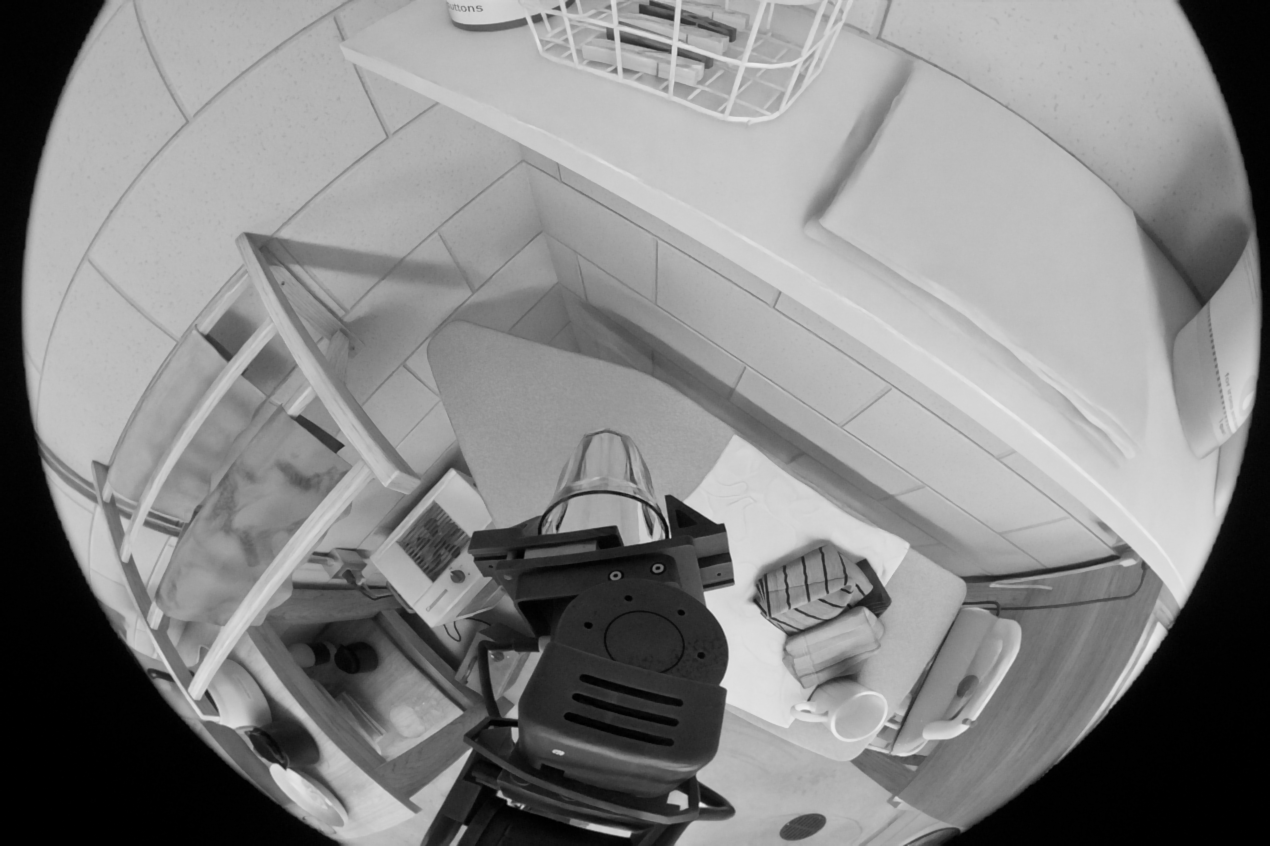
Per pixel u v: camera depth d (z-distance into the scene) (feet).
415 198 2.092
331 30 1.231
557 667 0.332
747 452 2.167
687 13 0.852
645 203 0.686
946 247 0.529
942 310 0.519
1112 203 0.600
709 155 0.679
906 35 0.846
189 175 1.033
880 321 0.531
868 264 0.557
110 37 0.372
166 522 1.323
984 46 0.723
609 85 0.784
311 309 1.829
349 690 2.856
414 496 3.615
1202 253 0.470
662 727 0.284
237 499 0.904
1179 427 0.392
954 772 0.999
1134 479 0.374
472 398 2.329
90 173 0.585
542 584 0.658
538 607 0.722
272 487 1.026
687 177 0.654
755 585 1.791
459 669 3.146
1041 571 1.883
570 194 2.526
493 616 4.030
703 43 0.802
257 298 1.563
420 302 2.530
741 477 2.105
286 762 0.838
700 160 0.673
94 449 0.816
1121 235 0.555
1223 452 0.282
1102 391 0.409
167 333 1.180
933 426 1.828
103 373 0.871
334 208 1.717
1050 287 0.496
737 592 1.823
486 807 0.262
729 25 0.873
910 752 1.260
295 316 1.250
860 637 1.559
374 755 1.463
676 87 0.777
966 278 0.501
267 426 0.985
